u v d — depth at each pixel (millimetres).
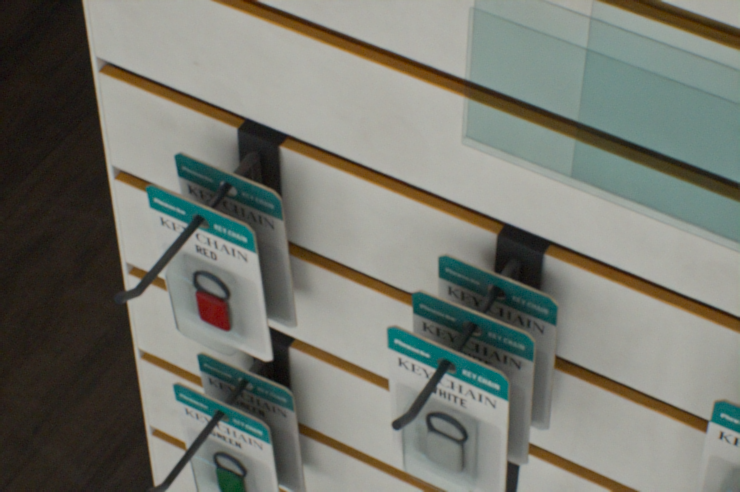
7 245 2339
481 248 830
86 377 2193
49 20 2641
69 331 2242
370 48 797
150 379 1070
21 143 2467
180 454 1114
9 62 2579
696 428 839
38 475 2095
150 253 977
